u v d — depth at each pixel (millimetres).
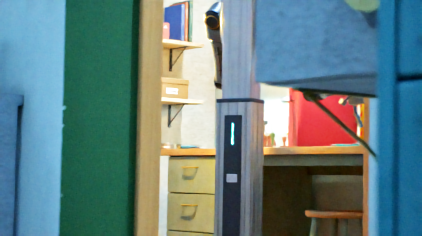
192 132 6212
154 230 2426
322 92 1407
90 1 2361
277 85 1352
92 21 2362
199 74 6260
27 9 2451
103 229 2360
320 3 1263
